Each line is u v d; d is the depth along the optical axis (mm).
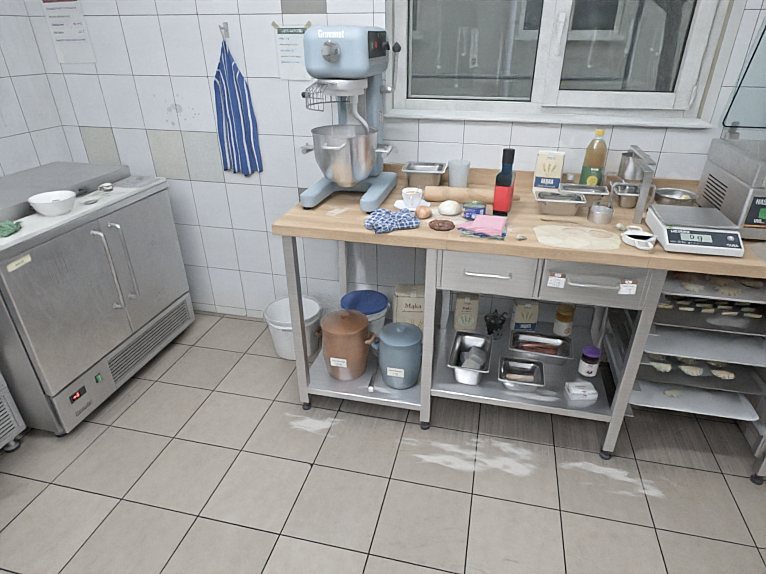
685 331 1858
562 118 1993
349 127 1916
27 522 1653
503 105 2164
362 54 1588
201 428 2045
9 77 2244
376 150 1792
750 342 1791
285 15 2043
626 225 1697
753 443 1938
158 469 1853
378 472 1839
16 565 1519
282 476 1823
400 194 2025
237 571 1502
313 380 2121
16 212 1801
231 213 2552
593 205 1864
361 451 1931
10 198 1860
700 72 1943
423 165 2110
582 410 1821
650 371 1836
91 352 1996
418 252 2411
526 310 2206
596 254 1496
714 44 1891
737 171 1566
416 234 1622
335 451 1932
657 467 1860
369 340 2048
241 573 1496
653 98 2002
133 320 2215
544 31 1999
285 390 2261
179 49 2211
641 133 1945
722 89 1816
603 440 1873
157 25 2184
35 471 1844
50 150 2486
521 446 1954
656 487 1778
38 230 1698
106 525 1642
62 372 1868
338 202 1930
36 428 2045
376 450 1936
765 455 1730
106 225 2003
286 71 2145
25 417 1941
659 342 1792
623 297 1553
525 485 1786
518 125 2035
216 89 2224
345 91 1674
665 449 1940
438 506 1707
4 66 2216
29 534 1613
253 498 1737
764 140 1740
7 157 2274
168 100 2339
